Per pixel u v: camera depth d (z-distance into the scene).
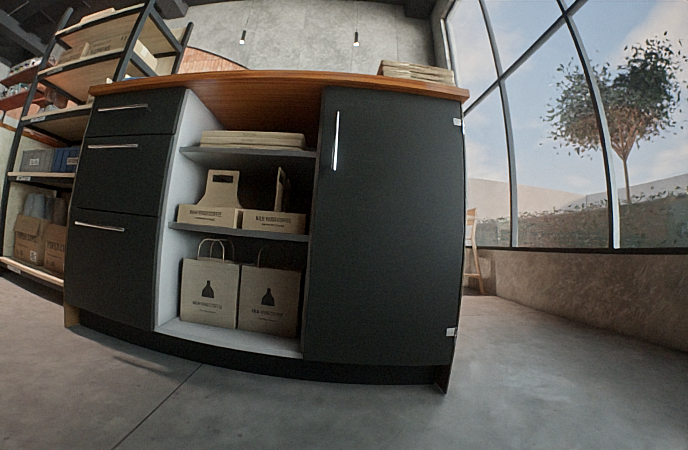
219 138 0.794
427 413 0.537
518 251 1.861
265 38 3.994
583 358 0.677
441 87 0.685
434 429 0.470
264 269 0.801
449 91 0.683
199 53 4.091
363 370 0.701
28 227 0.968
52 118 0.953
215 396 0.560
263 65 3.927
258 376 0.697
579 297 1.163
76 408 0.355
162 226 0.723
